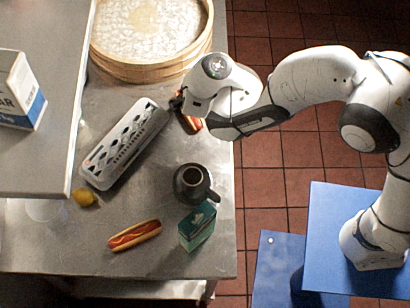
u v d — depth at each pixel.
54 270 1.152
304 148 2.288
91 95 1.392
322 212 1.341
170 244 1.189
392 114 0.750
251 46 2.574
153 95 1.393
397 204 0.912
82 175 1.232
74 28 0.860
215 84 1.050
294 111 0.931
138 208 1.233
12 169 0.727
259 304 1.933
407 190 0.870
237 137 1.077
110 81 1.415
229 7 2.707
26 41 0.847
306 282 1.247
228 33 2.613
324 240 1.302
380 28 2.663
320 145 2.298
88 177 1.219
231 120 1.024
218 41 1.489
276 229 2.101
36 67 0.819
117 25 1.441
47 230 1.200
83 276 1.158
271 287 1.967
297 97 0.888
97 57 1.382
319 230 1.316
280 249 2.045
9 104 0.678
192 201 1.207
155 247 1.185
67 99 0.787
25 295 1.404
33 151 0.742
